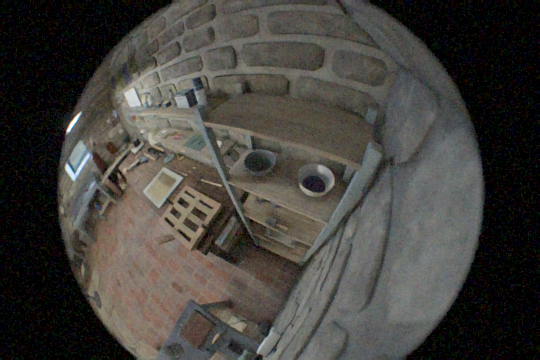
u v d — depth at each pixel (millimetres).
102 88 999
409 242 133
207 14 307
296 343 302
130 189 2594
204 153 953
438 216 90
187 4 211
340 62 373
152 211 2244
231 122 483
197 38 446
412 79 164
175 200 1210
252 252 1842
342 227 625
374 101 426
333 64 397
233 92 693
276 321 1126
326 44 344
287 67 487
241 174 826
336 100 507
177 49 518
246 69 567
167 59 595
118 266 1603
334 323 219
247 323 1156
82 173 1494
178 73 684
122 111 1672
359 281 226
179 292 1520
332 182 683
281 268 1713
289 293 1536
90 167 1721
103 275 1407
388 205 254
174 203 1190
